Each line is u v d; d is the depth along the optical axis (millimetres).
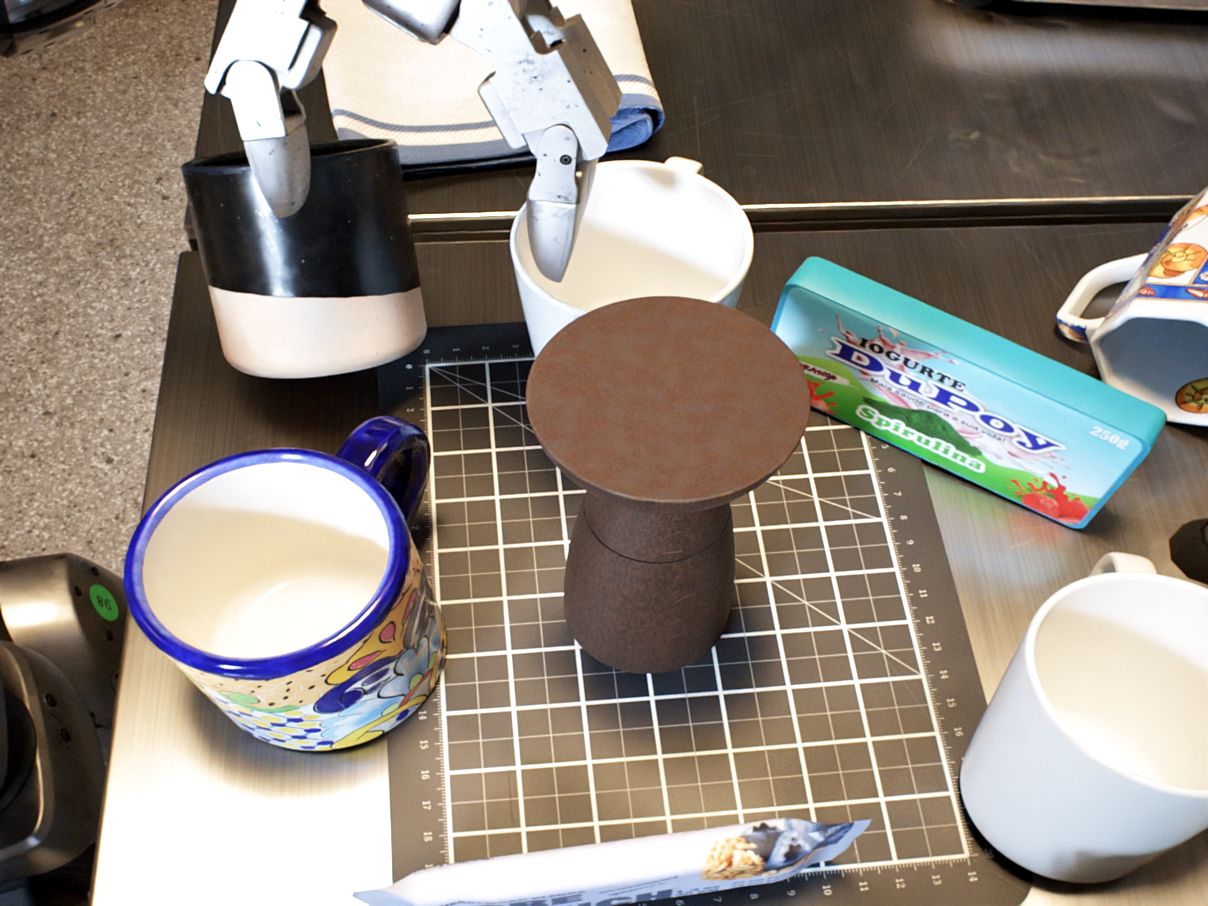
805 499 568
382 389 597
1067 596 444
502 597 542
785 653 529
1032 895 482
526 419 589
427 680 508
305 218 519
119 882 482
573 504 566
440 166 666
